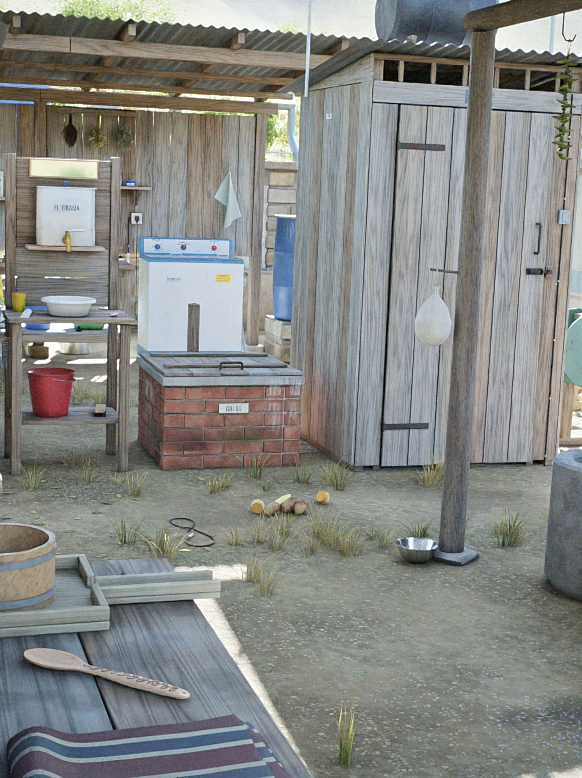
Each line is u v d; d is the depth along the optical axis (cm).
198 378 667.8
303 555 531.9
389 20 706.9
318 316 736.5
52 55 926.8
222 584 490.2
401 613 465.8
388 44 642.9
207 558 522.3
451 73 705.6
